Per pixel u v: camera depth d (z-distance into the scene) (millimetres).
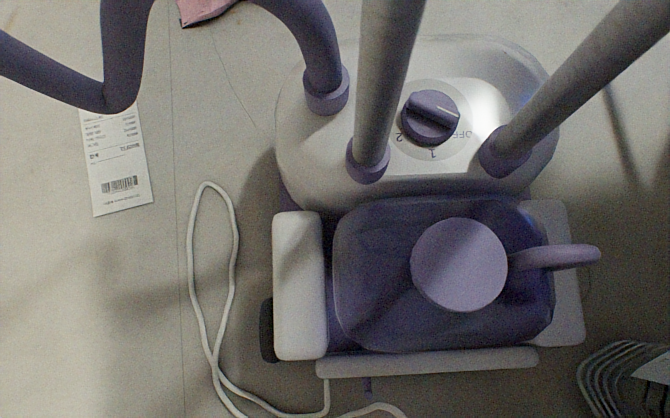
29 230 577
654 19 174
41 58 302
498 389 532
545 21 638
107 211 580
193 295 552
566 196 582
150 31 638
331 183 381
